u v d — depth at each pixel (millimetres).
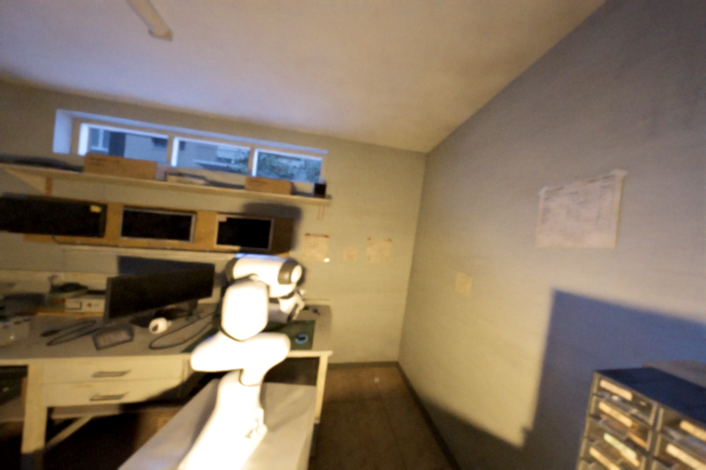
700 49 447
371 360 1758
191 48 901
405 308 1773
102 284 1379
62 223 1191
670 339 438
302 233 1595
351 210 1653
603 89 606
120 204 1357
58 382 794
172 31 826
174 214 1297
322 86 1069
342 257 1662
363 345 1737
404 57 868
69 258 1339
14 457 908
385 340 1771
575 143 660
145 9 720
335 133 1532
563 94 715
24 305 1201
